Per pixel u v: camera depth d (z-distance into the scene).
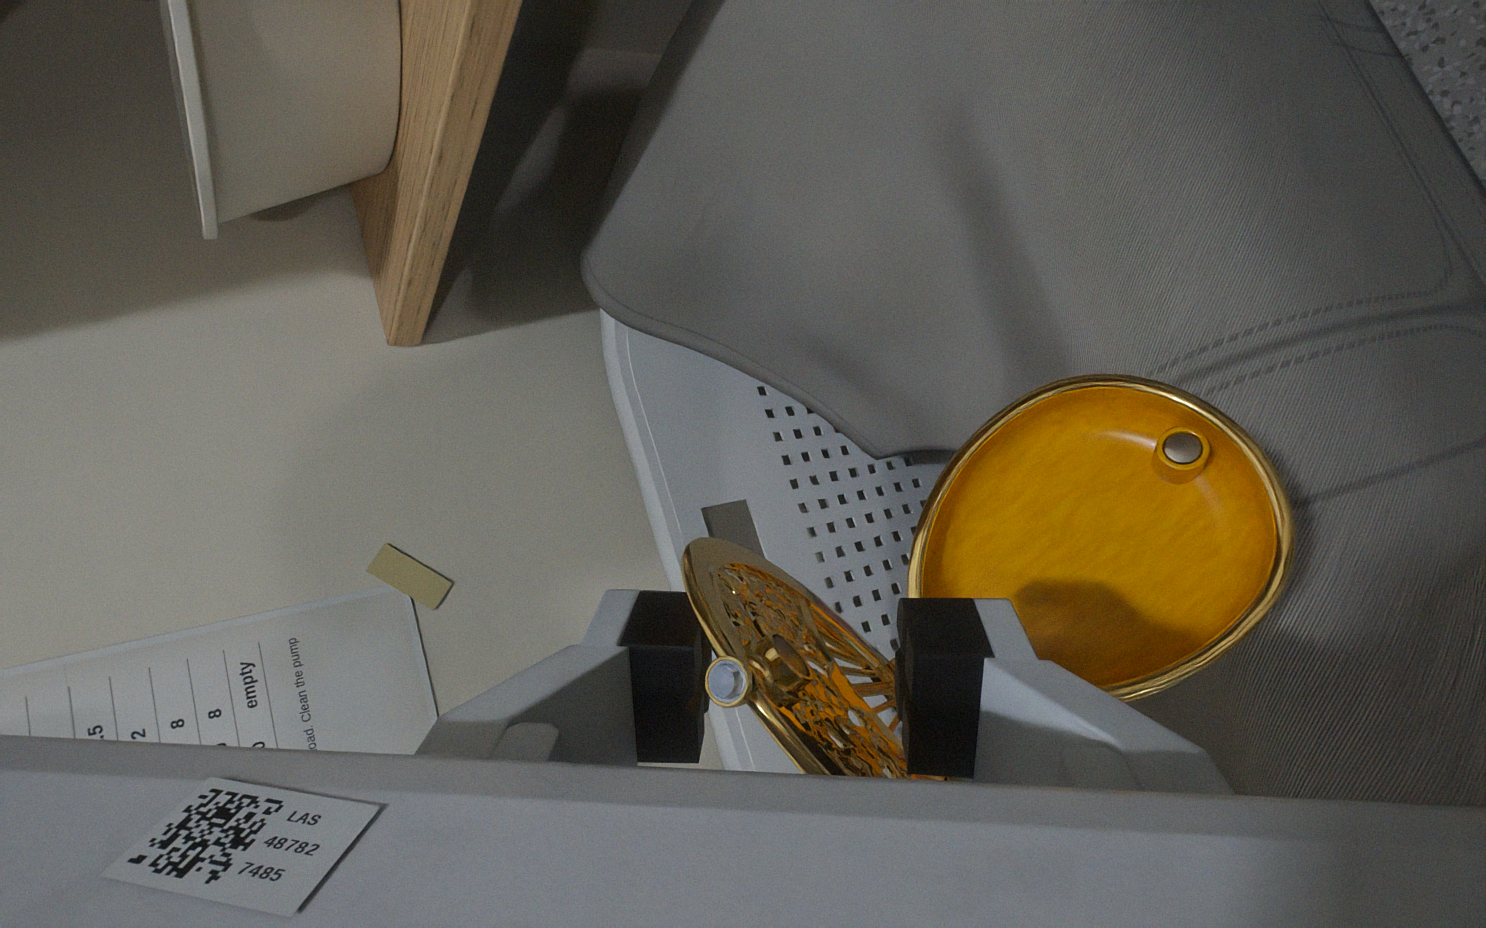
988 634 0.102
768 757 0.459
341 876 0.059
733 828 0.062
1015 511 0.167
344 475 0.462
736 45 0.333
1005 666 0.095
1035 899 0.055
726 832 0.061
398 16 0.351
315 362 0.478
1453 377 0.205
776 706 0.093
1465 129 0.329
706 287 0.455
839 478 0.536
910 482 0.553
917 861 0.058
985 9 0.234
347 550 0.449
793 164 0.348
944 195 0.297
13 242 0.432
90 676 0.381
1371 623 0.179
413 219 0.390
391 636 0.442
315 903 0.057
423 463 0.484
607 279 0.474
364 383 0.486
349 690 0.424
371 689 0.429
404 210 0.403
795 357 0.466
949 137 0.273
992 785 0.066
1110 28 0.212
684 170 0.393
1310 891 0.055
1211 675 0.216
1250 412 0.192
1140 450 0.161
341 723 0.418
